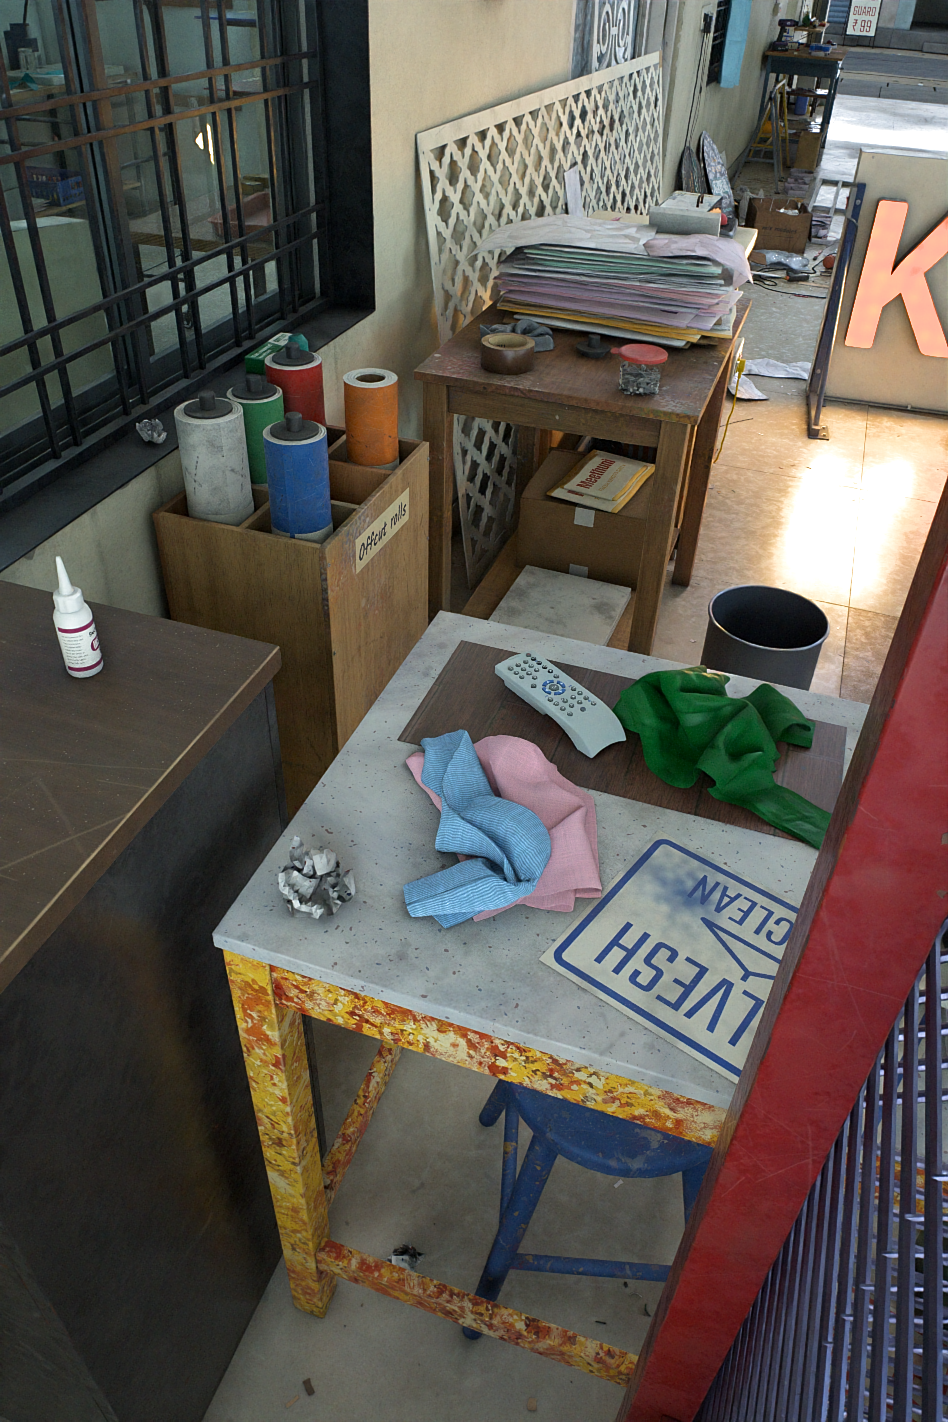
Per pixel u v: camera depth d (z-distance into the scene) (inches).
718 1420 22.07
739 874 36.86
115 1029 31.84
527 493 98.82
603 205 151.17
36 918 26.31
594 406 74.36
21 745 31.62
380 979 32.76
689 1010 32.16
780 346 179.47
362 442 67.17
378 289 85.73
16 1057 27.12
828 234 249.24
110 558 59.28
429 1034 33.58
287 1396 49.97
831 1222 15.83
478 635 48.52
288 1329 52.43
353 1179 58.95
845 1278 14.20
